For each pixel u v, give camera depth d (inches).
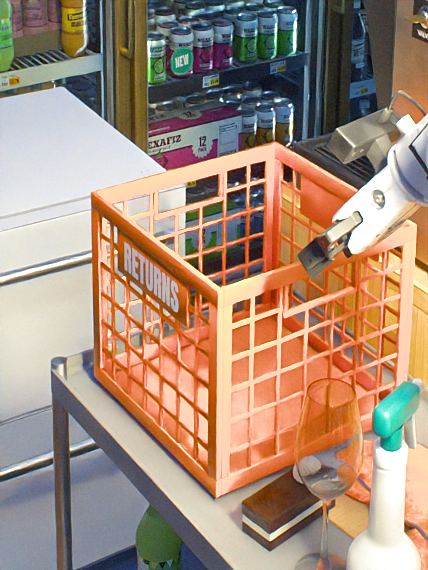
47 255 100.16
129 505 111.27
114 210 73.08
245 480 69.93
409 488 70.06
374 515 58.43
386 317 81.23
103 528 110.50
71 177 105.84
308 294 81.77
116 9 131.17
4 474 100.95
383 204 59.47
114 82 133.79
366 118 60.96
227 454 68.64
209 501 69.34
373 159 60.52
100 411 76.33
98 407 76.68
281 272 67.36
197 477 70.31
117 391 76.58
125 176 106.21
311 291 87.66
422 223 78.70
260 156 81.37
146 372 73.58
